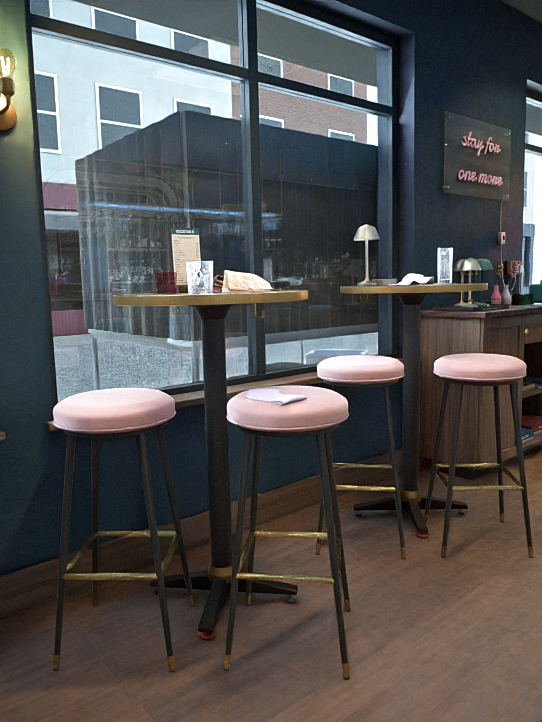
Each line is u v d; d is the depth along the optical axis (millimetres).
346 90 2919
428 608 1909
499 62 3542
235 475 2516
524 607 1896
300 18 2690
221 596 1897
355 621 1848
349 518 2651
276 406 1530
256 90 2531
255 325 2646
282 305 2774
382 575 2132
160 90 2276
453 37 3226
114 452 2145
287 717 1445
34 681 1599
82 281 2147
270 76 2577
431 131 3172
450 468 2238
